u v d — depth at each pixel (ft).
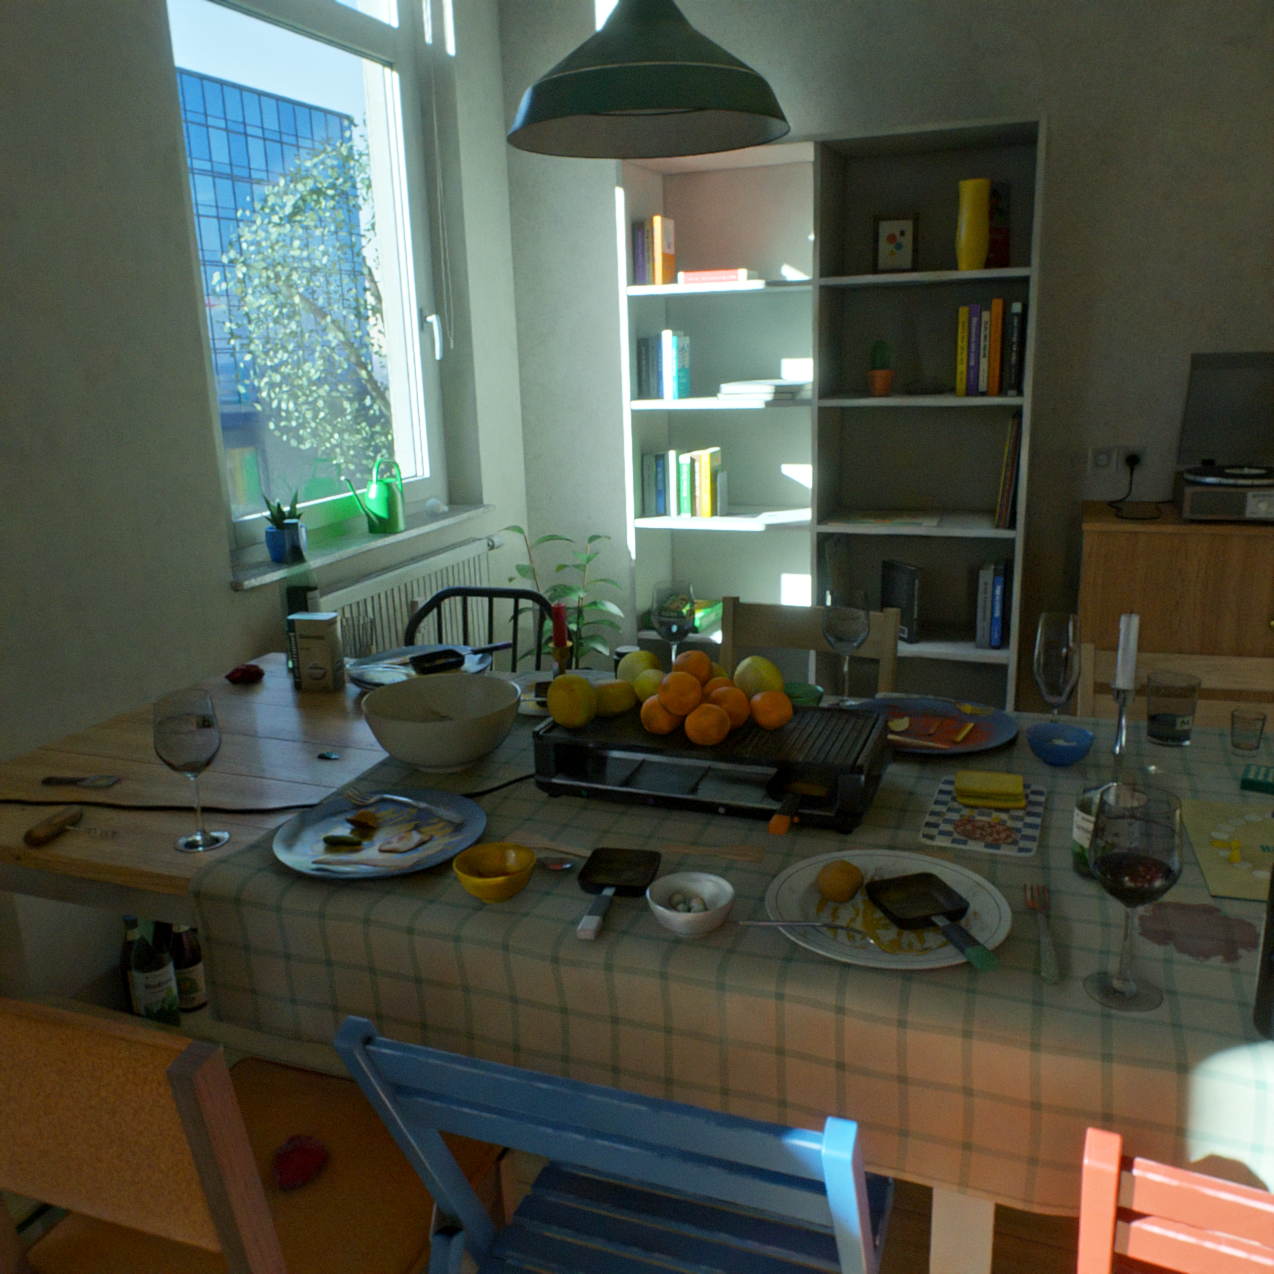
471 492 12.613
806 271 11.653
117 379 7.690
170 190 8.025
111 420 7.664
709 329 12.171
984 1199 3.538
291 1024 4.464
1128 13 10.141
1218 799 4.934
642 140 5.087
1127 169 10.448
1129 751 5.517
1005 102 10.670
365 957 4.229
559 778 5.111
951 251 11.106
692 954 3.813
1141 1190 2.570
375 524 10.764
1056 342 11.031
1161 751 5.504
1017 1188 3.485
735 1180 2.910
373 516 10.705
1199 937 3.839
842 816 4.638
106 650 7.750
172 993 7.643
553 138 4.918
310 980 4.365
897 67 10.927
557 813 5.020
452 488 12.688
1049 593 11.648
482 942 4.008
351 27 10.420
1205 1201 2.496
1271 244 10.189
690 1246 3.882
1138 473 11.035
